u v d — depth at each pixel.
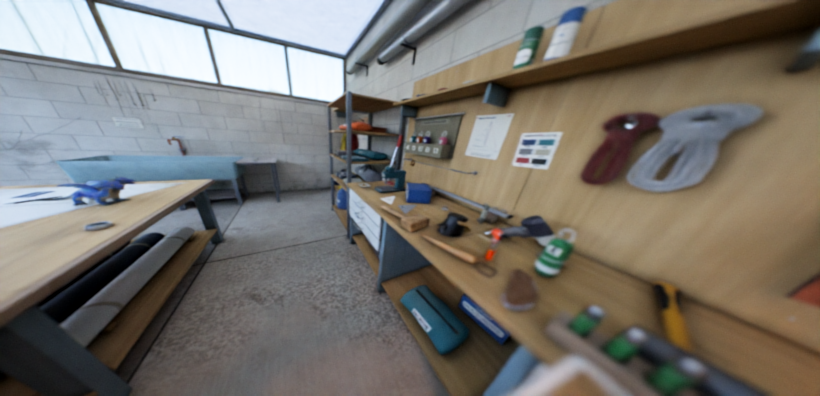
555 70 0.627
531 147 0.810
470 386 0.723
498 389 0.492
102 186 0.888
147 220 0.829
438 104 1.270
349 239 1.898
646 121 0.518
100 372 0.629
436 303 1.001
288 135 2.987
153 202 1.018
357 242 1.664
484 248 0.704
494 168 0.972
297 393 0.747
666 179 0.495
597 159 0.609
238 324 0.996
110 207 0.924
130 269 0.991
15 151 1.896
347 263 1.536
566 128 0.701
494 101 0.839
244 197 2.873
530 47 0.687
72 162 1.723
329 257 1.596
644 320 0.440
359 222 1.402
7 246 0.604
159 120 2.269
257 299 1.151
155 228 1.854
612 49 0.479
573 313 0.446
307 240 1.828
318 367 0.835
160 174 2.042
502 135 0.914
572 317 0.392
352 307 1.142
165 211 0.947
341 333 0.987
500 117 0.912
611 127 0.571
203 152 2.585
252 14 1.942
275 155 3.018
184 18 2.008
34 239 0.647
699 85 0.468
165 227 1.884
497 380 0.491
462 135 1.126
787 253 0.405
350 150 1.539
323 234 1.960
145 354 0.843
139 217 0.846
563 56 0.555
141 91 2.114
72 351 0.565
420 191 1.131
